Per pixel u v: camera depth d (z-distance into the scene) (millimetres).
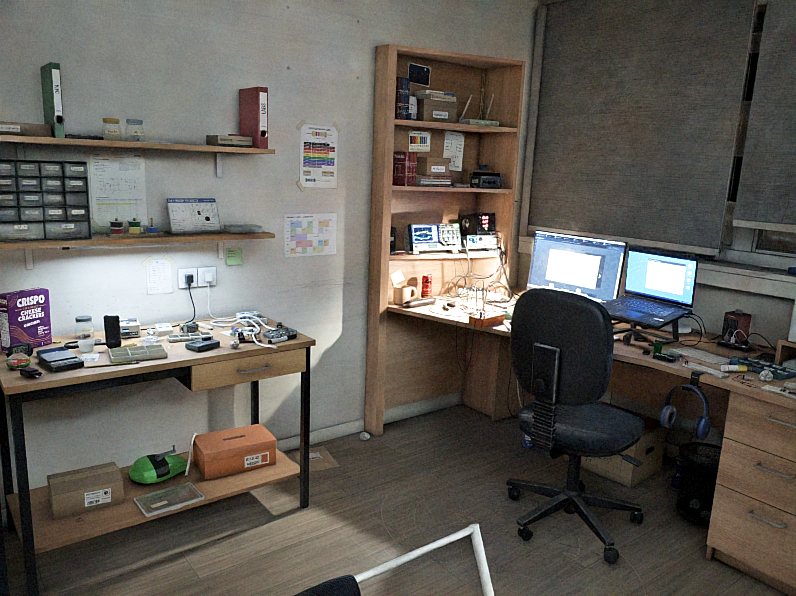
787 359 2605
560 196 3794
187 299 2834
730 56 2961
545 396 2386
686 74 3132
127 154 2566
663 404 3259
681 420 3365
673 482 3056
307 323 3244
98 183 2521
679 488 2834
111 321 2348
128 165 2576
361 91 3177
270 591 2224
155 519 2634
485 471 3171
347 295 3363
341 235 3268
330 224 3212
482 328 3046
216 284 2904
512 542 2577
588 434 2459
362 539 2554
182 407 2918
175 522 2618
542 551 2524
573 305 2277
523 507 2848
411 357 3701
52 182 2266
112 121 2374
